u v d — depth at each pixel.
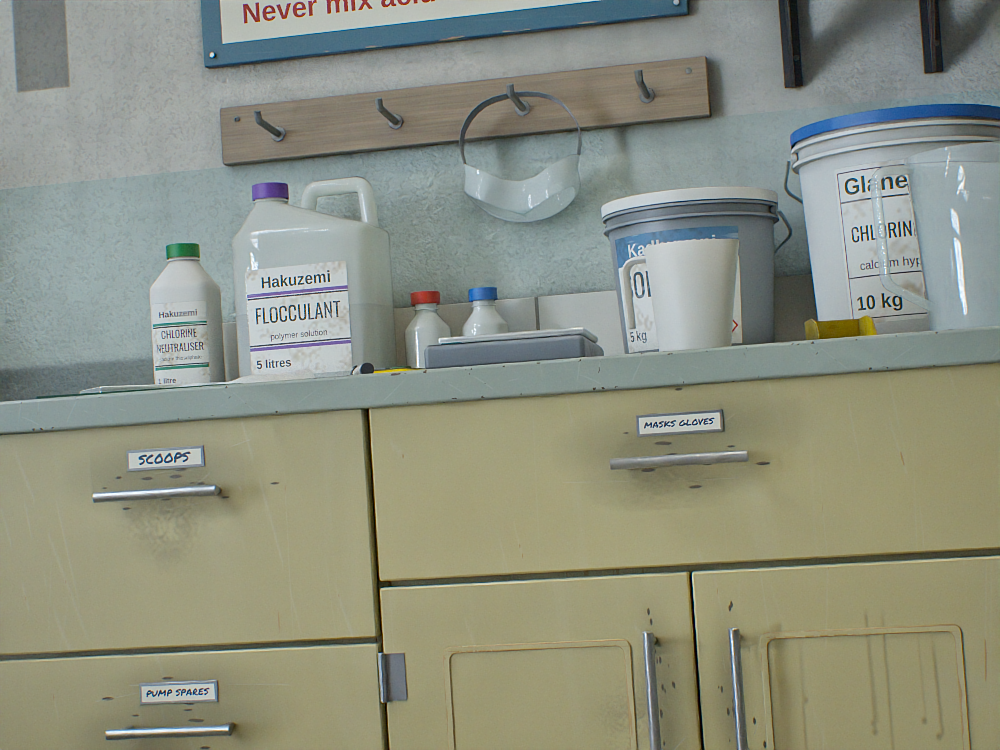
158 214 2.540
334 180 2.364
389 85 2.480
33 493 1.911
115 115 2.558
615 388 1.780
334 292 2.302
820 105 2.363
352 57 2.491
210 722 1.864
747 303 2.152
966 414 1.724
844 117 2.048
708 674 1.763
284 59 2.501
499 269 2.441
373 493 1.856
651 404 1.784
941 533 1.725
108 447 1.896
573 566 1.794
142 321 2.540
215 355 2.381
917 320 2.026
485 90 2.433
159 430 1.885
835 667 1.739
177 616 1.874
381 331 2.323
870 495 1.739
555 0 2.421
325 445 1.849
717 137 2.388
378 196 2.478
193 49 2.538
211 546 1.870
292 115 2.486
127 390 1.913
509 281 2.437
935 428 1.729
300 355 2.312
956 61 2.330
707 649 1.764
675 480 1.777
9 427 1.906
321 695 1.841
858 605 1.737
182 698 1.869
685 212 2.135
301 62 2.506
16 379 2.575
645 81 2.390
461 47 2.461
